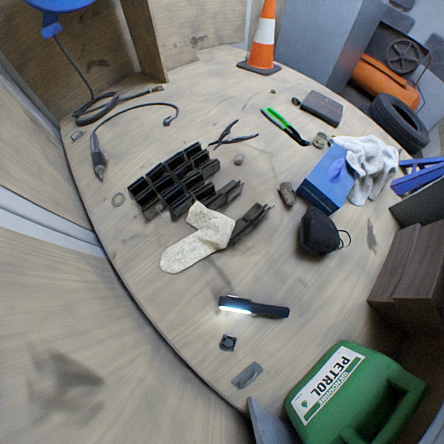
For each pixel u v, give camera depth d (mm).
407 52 545
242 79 670
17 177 211
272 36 538
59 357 121
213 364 318
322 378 256
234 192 412
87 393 116
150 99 607
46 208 278
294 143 522
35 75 348
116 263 384
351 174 408
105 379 154
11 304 103
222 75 683
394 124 619
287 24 673
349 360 244
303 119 573
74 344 156
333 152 432
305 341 335
